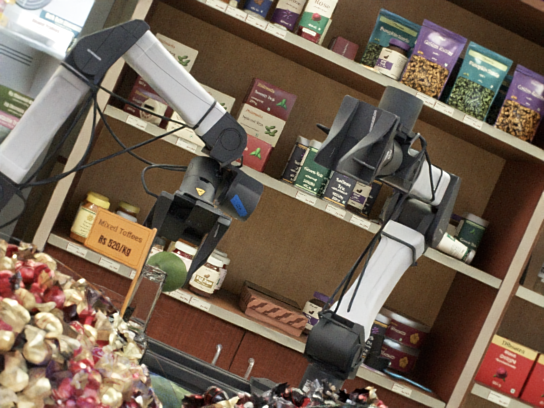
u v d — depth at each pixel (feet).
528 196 11.494
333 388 4.527
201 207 6.417
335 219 12.573
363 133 5.632
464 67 11.434
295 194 10.929
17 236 12.707
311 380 6.521
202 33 12.327
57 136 12.212
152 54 6.532
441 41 11.369
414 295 12.701
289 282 12.568
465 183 12.678
